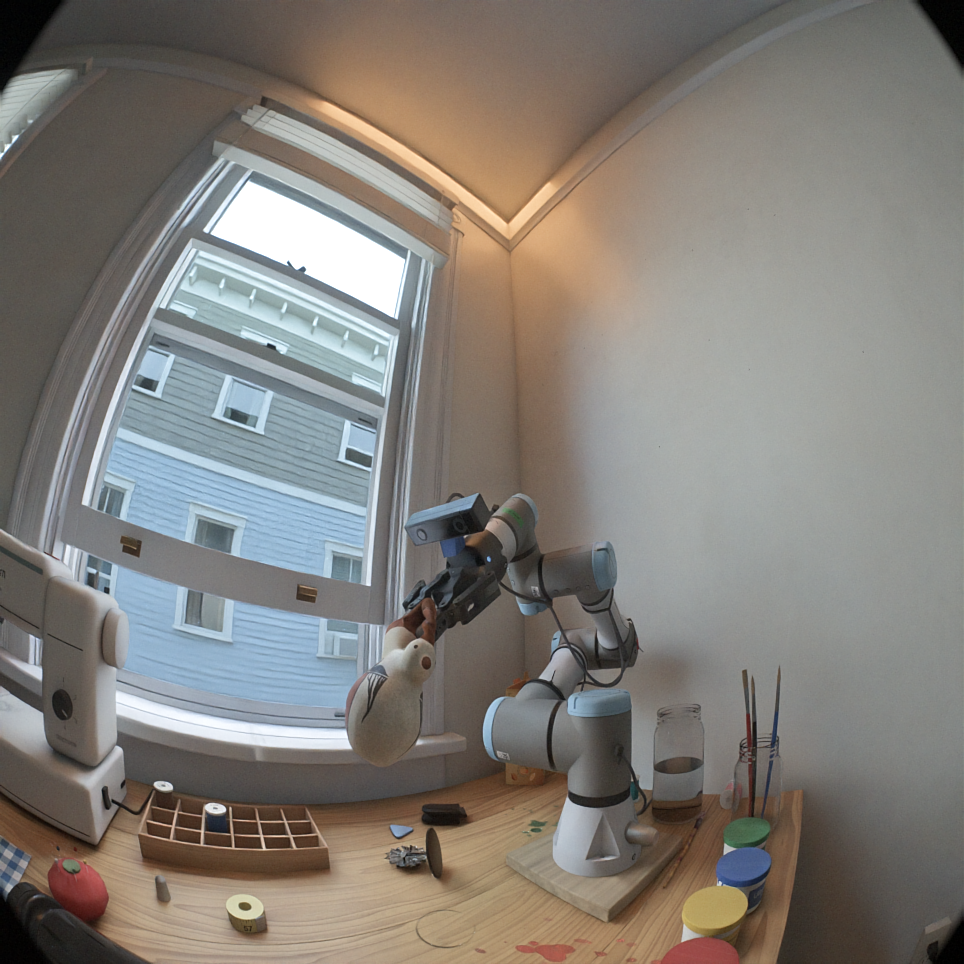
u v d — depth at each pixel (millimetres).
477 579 390
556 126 1116
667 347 752
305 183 722
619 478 812
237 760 411
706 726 514
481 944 207
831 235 392
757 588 502
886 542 301
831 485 409
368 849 367
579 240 1086
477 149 1227
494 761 781
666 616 645
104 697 199
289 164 671
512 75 927
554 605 896
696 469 652
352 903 243
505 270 1387
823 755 310
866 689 279
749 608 507
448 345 1005
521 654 932
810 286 451
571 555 509
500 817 510
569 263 1108
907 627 236
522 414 1162
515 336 1287
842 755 279
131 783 239
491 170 1320
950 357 173
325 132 819
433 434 890
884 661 262
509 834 448
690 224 720
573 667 575
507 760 440
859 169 285
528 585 542
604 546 484
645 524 732
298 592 630
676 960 114
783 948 180
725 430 608
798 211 456
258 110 624
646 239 843
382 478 831
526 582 543
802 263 463
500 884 315
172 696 450
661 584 671
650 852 311
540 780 657
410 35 753
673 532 672
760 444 540
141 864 123
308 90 855
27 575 126
